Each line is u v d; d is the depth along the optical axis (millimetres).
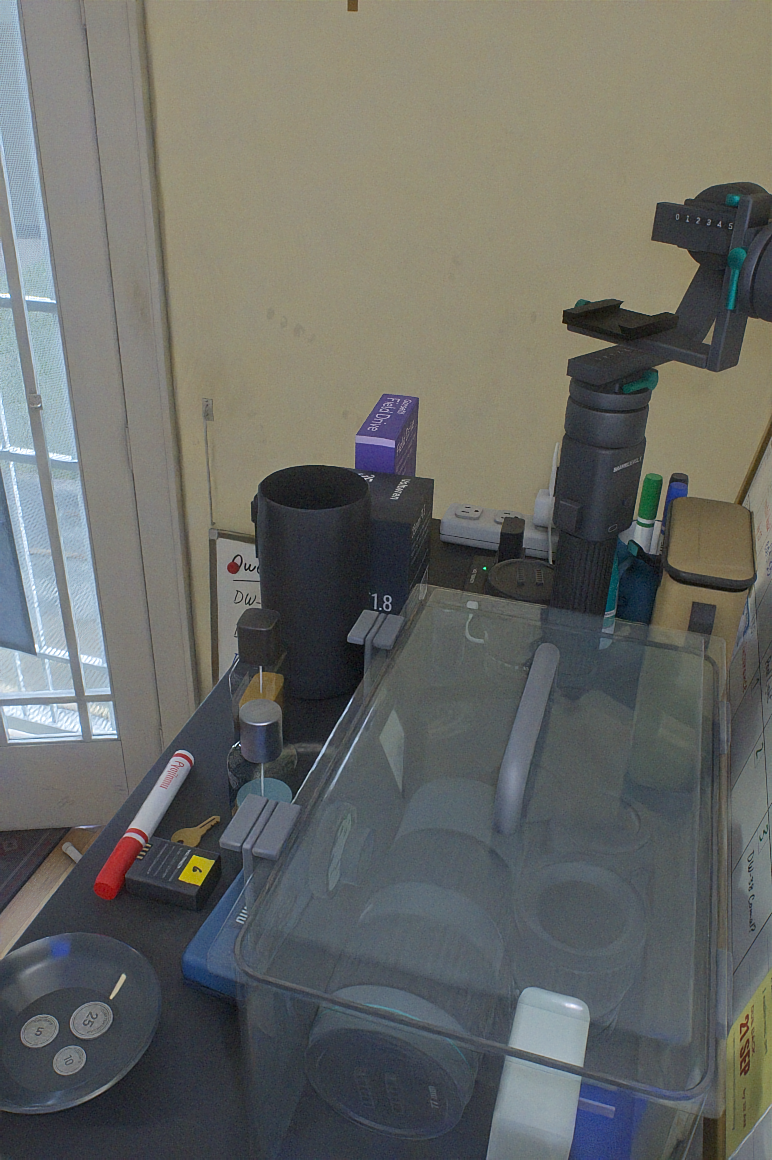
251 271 1639
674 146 1357
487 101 1402
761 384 1477
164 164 1594
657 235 683
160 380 1765
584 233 1450
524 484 1676
